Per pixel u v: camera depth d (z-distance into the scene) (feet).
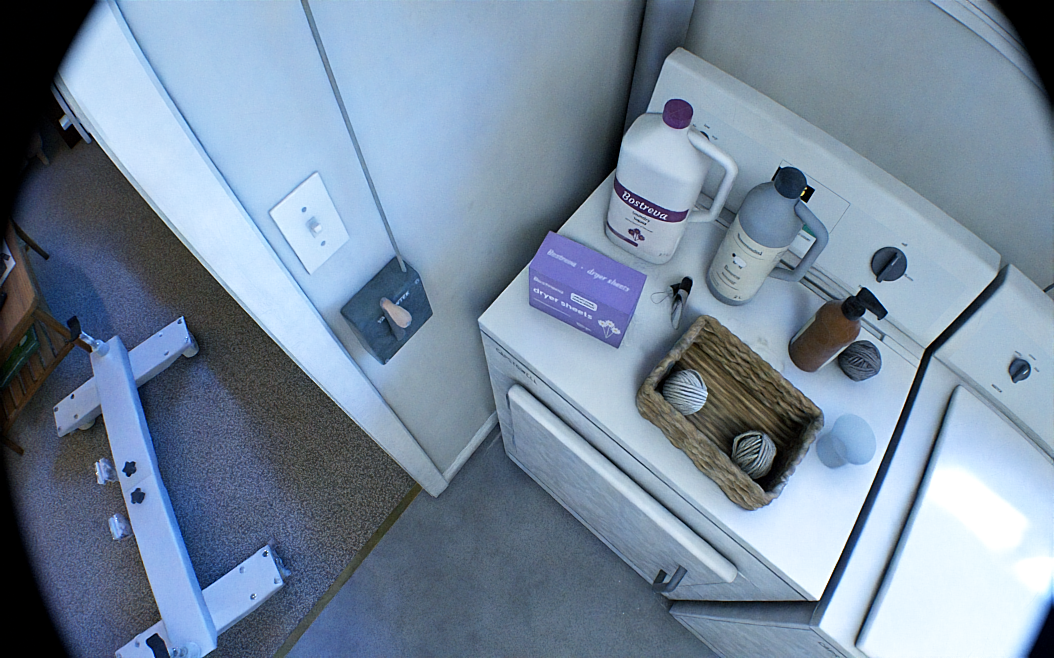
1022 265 2.554
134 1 0.947
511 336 2.739
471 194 2.674
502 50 2.201
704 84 2.823
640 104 3.400
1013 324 2.373
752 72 3.012
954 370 2.702
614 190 2.687
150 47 1.052
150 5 0.989
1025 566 2.189
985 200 2.500
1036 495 2.342
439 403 3.970
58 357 5.306
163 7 1.021
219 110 1.311
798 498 2.416
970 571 2.194
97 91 0.970
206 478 5.292
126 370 5.116
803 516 2.380
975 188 2.503
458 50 1.977
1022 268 2.565
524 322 2.776
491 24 2.042
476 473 5.415
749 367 2.491
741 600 3.107
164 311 6.130
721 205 2.506
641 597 4.950
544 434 3.088
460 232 2.798
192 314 6.120
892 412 2.608
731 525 2.360
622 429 2.541
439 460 4.787
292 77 1.448
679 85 2.915
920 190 2.758
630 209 2.677
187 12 1.080
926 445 2.533
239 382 5.765
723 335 2.482
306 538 5.087
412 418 3.692
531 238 3.658
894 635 2.087
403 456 3.866
